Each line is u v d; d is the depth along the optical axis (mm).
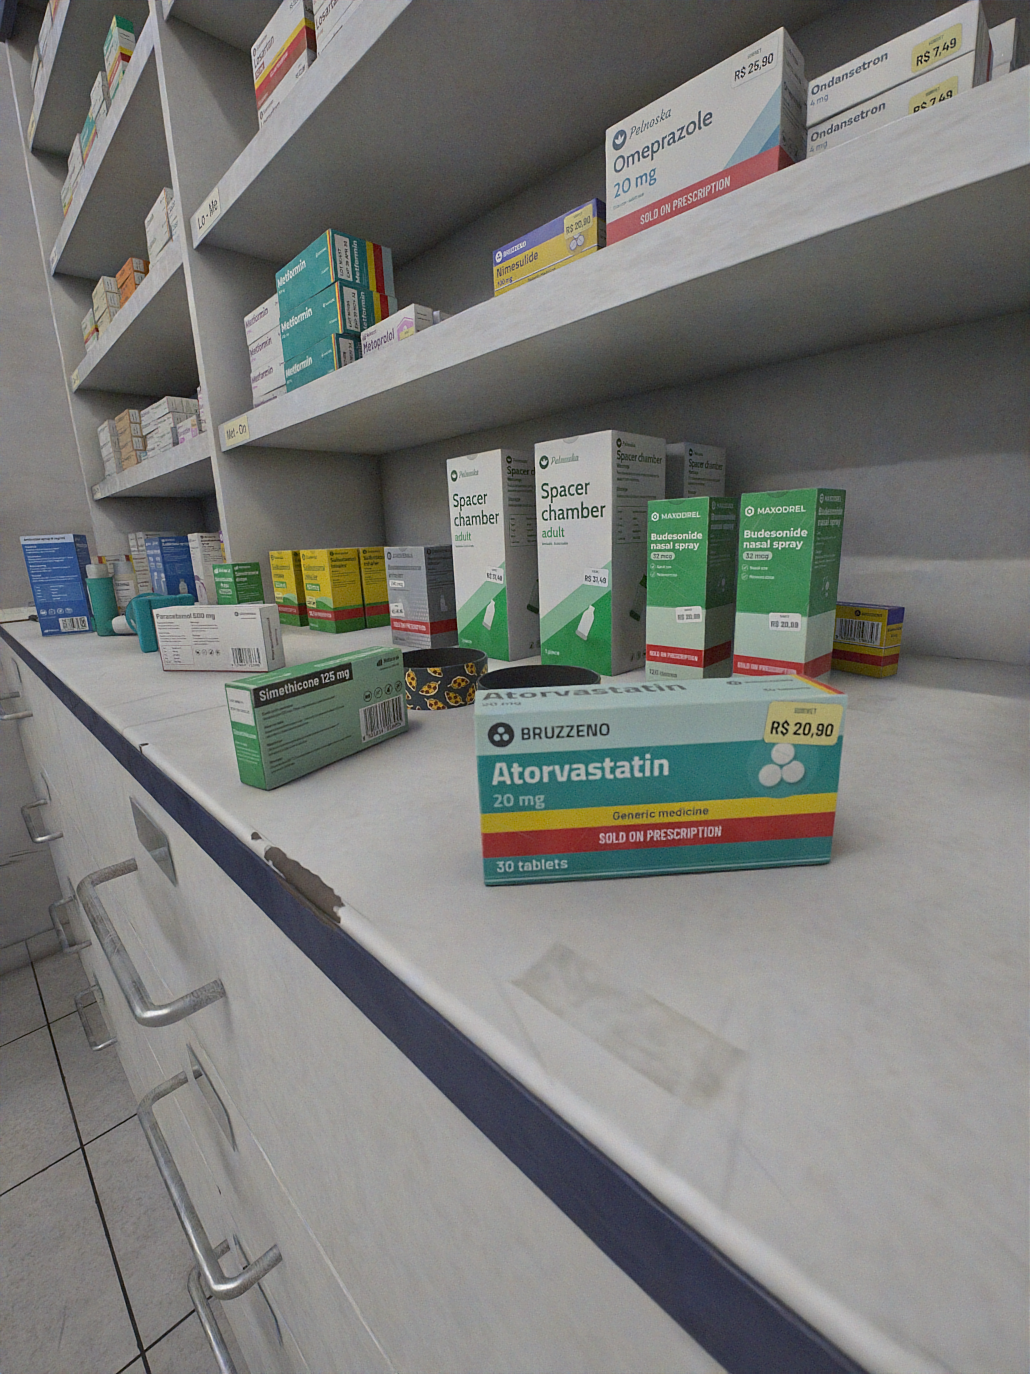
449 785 237
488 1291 152
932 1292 73
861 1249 78
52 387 1396
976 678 359
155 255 834
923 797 208
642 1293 105
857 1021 116
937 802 204
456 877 172
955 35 219
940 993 121
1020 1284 73
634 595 407
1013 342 357
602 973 132
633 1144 94
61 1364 743
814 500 286
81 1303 809
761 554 311
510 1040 115
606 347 400
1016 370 359
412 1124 164
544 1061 110
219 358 686
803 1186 87
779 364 455
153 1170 994
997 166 192
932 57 225
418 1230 178
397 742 290
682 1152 92
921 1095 99
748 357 435
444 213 621
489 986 130
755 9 381
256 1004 260
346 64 411
